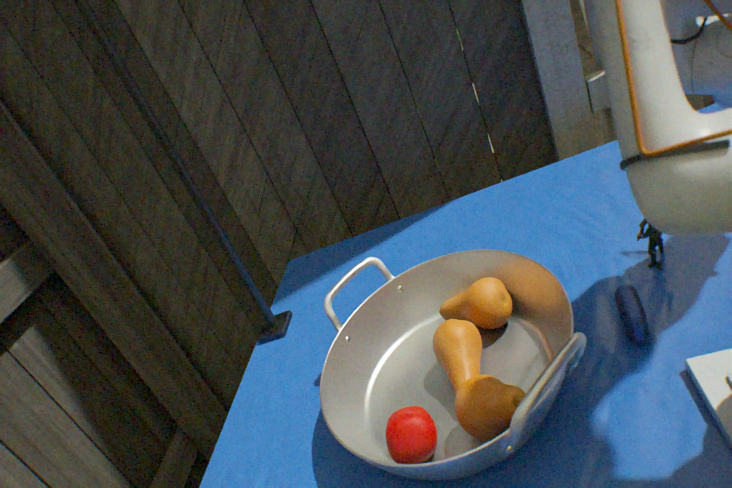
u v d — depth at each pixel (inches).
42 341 48.15
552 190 36.74
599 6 14.75
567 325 23.05
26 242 48.74
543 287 26.00
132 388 56.68
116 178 49.94
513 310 28.32
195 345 60.02
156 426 58.41
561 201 35.15
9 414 43.44
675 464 18.59
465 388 22.03
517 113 43.70
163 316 58.22
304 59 42.92
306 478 25.62
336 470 25.20
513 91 42.83
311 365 32.84
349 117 45.07
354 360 28.95
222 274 54.61
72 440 48.16
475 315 26.95
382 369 29.41
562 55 40.19
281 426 29.49
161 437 58.65
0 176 44.95
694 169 13.10
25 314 47.31
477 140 45.15
